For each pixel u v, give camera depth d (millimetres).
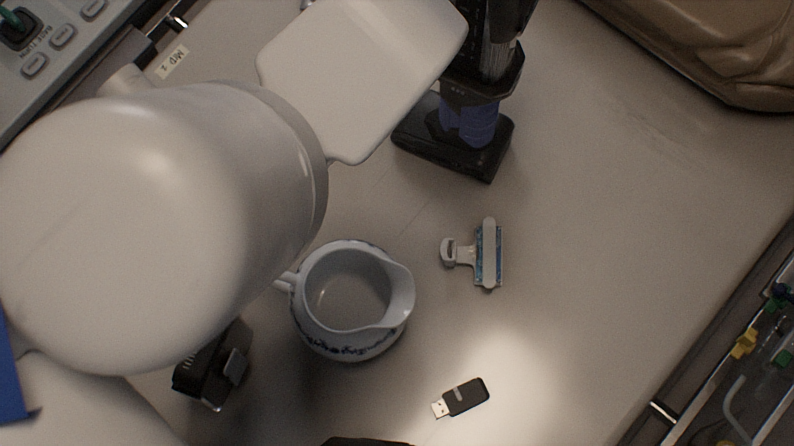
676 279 939
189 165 299
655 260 943
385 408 913
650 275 940
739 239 947
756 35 919
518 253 946
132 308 302
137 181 297
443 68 438
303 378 920
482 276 924
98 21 997
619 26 977
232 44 1001
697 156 968
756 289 1206
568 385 916
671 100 982
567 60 993
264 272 337
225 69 995
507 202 958
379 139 441
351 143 441
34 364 326
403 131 950
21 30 986
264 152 348
